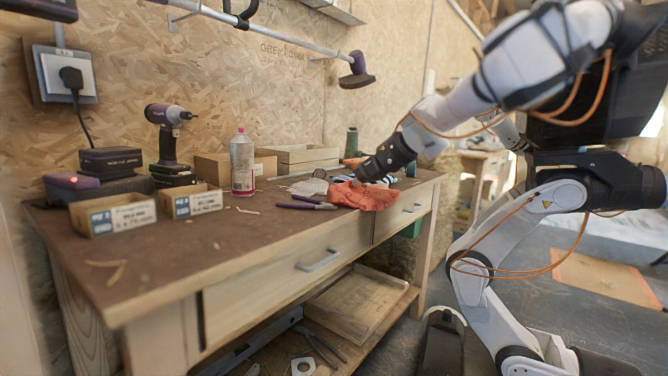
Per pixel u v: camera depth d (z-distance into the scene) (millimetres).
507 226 853
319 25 1394
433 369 978
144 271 421
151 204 592
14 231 704
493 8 3944
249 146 800
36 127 701
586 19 414
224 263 455
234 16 906
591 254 2453
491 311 931
